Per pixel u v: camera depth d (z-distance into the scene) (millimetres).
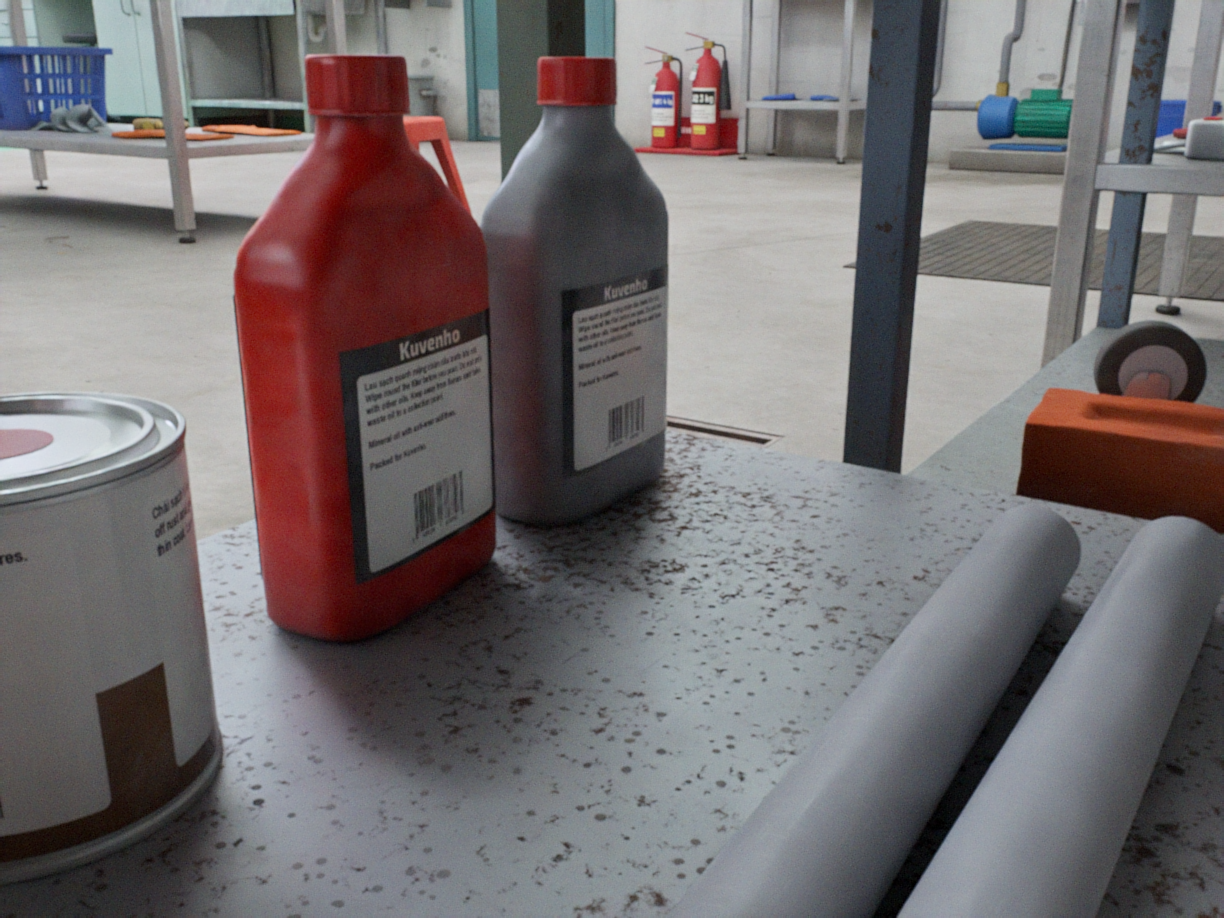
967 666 392
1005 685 415
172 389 1545
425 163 474
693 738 415
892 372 719
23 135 3086
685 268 2469
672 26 5661
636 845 358
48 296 2154
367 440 458
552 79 568
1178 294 1998
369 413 456
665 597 524
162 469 348
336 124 453
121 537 336
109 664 340
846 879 295
